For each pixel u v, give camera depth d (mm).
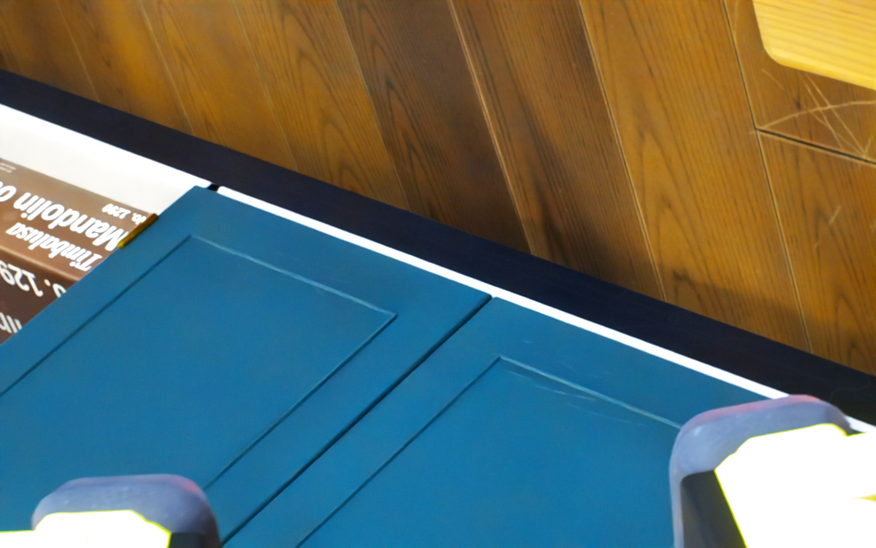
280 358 2244
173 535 193
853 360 2131
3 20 2840
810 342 2158
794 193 2046
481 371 2152
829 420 194
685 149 2111
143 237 2447
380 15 2304
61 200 2684
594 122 2177
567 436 2062
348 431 2142
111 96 2772
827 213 2033
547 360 2142
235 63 2540
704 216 2151
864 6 530
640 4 2032
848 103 1931
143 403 2247
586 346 2142
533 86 2207
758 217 2100
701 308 2240
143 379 2274
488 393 2130
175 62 2624
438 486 2058
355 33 2352
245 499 2111
